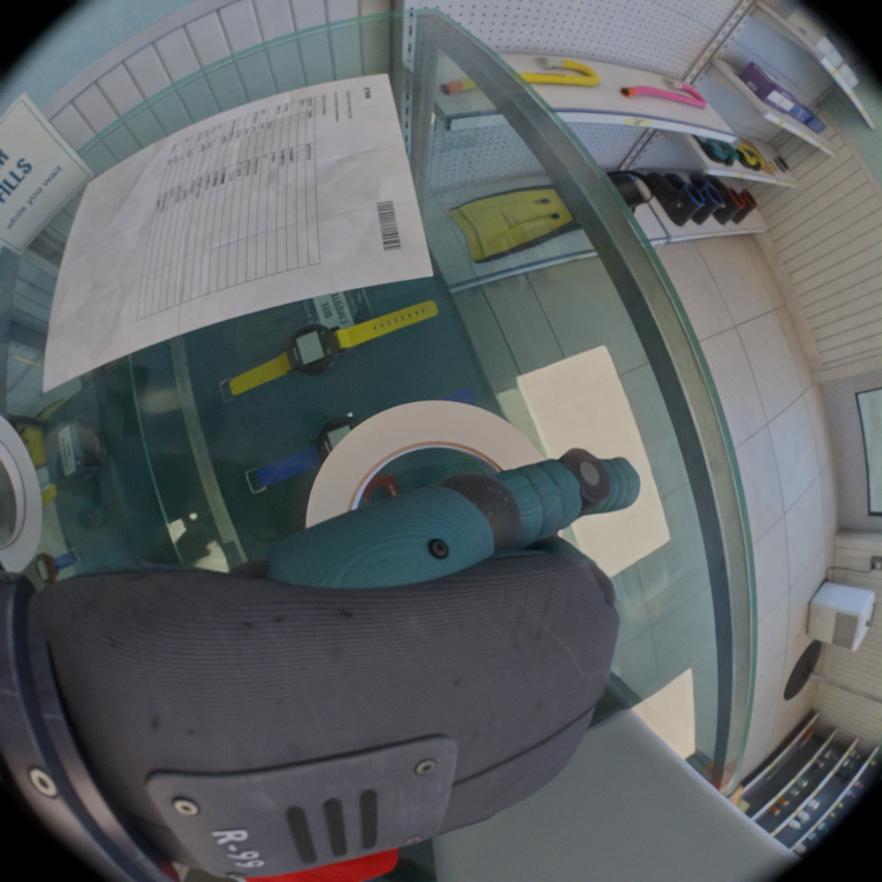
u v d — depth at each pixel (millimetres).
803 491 1263
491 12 395
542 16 408
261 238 188
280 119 197
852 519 1170
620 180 936
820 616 1101
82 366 171
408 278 192
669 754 121
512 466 171
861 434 1061
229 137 193
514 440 172
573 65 519
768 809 644
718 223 1175
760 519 1222
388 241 193
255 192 190
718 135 588
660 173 1169
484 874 82
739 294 1306
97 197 180
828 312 1071
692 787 87
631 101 542
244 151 192
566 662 50
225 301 183
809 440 1291
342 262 190
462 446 170
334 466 165
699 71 530
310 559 51
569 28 444
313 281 188
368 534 56
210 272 184
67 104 187
